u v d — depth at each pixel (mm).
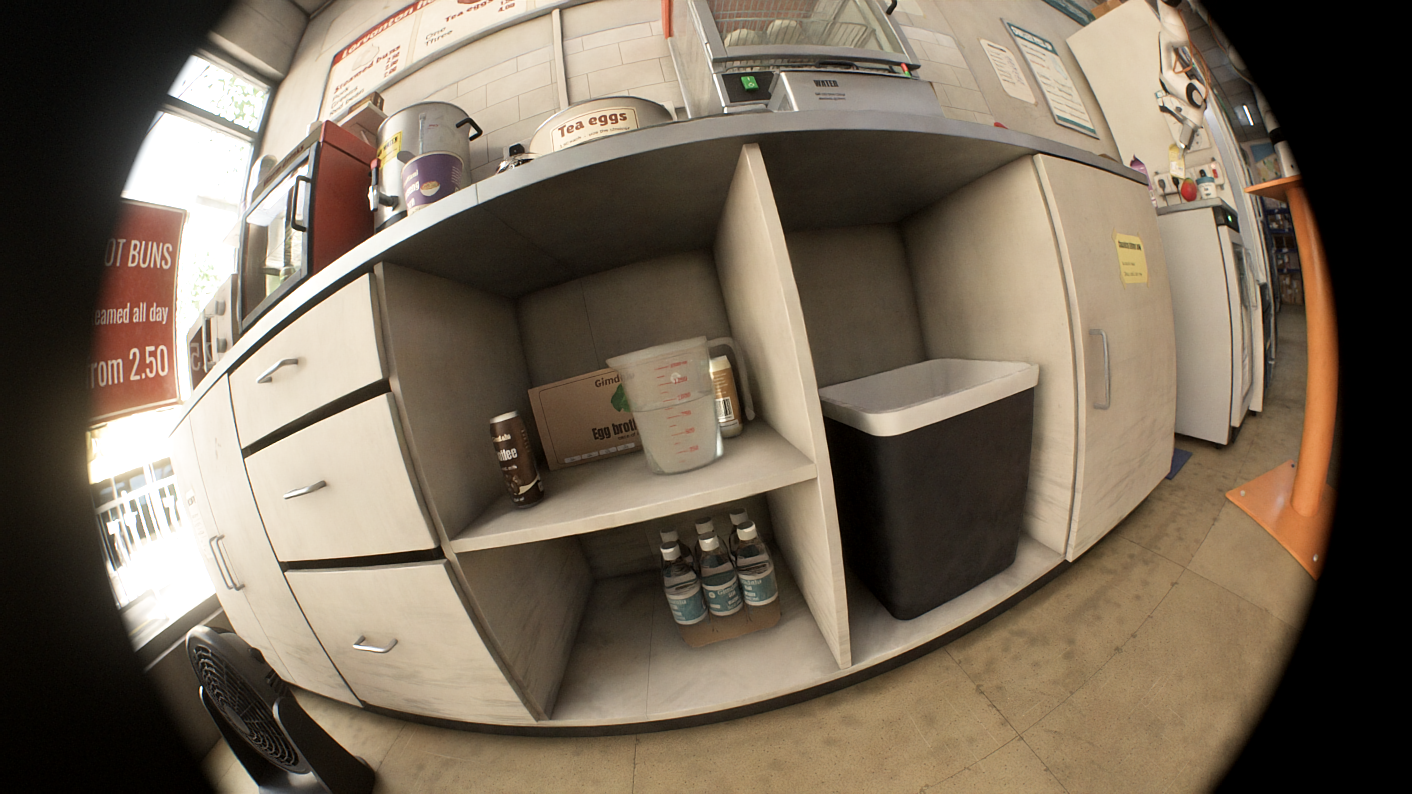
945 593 557
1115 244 436
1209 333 532
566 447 714
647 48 779
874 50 462
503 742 516
